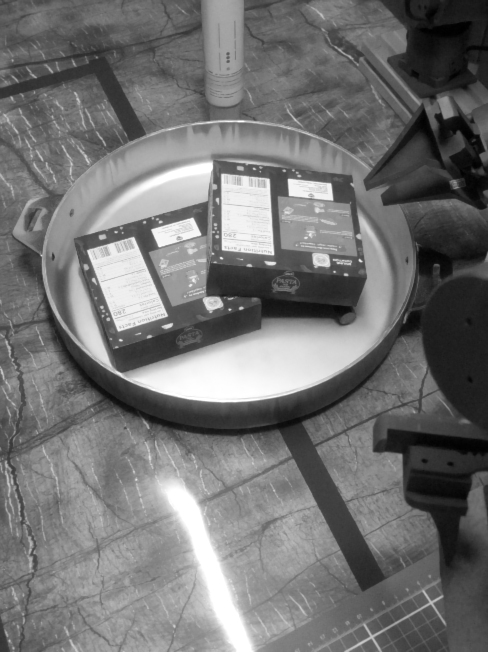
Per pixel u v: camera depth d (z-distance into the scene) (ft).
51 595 1.940
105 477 2.121
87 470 2.133
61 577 1.966
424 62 2.757
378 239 2.577
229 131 2.690
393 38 3.006
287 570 1.975
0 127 2.926
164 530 2.036
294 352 2.336
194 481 2.114
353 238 2.331
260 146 2.729
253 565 1.982
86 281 2.446
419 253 2.357
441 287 0.979
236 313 2.280
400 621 1.890
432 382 2.286
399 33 3.024
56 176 2.775
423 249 2.364
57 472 2.130
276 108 2.976
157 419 2.222
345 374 2.112
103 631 1.890
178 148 2.710
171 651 1.864
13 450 2.168
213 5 2.465
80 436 2.192
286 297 2.298
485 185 2.270
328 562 1.986
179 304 2.285
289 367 2.306
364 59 3.059
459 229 2.624
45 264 2.305
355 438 2.185
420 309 2.436
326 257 2.266
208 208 2.468
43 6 3.373
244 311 2.286
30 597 1.937
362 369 2.167
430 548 2.004
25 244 2.380
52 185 2.750
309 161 2.703
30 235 2.402
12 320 2.420
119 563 1.987
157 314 2.265
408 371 2.308
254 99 3.007
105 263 2.374
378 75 3.002
